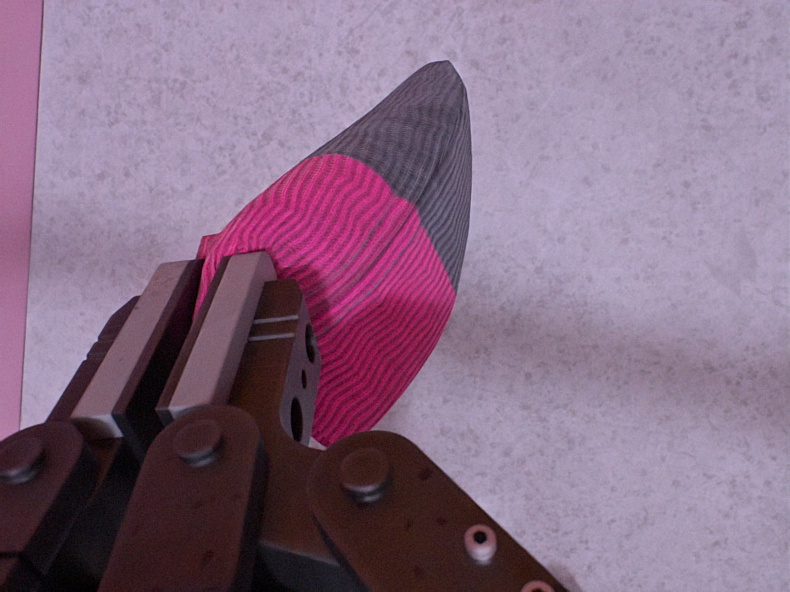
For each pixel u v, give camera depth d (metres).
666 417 0.362
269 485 0.065
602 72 0.339
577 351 0.364
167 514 0.058
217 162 0.379
